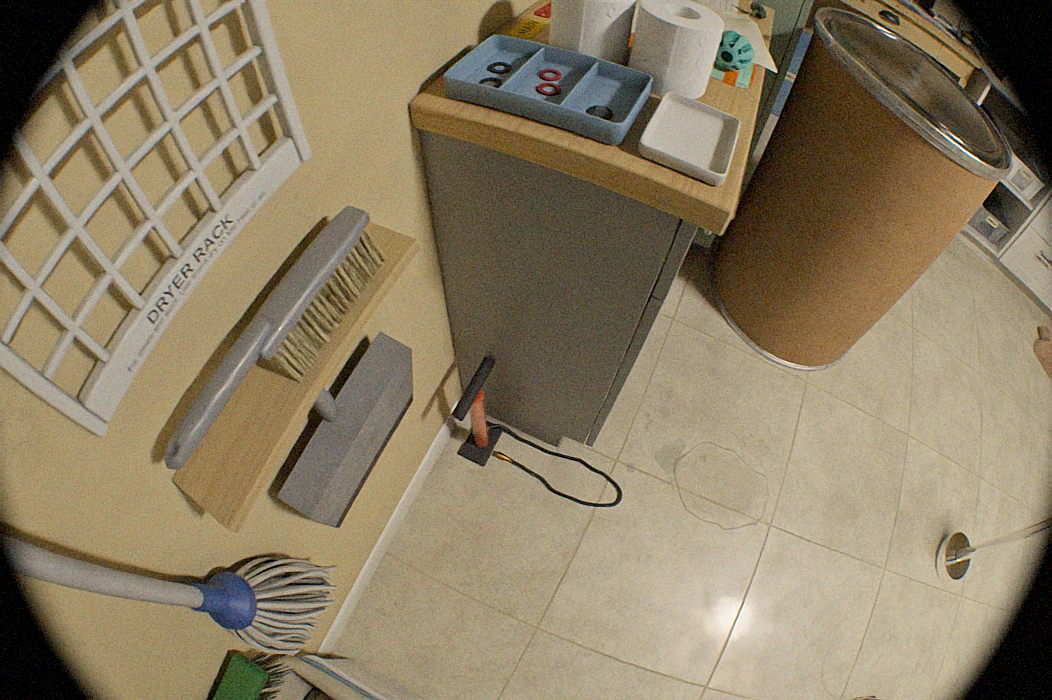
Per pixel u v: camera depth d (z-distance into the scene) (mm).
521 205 588
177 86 231
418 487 1178
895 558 1105
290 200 405
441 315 893
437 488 1203
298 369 422
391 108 479
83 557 265
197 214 307
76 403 217
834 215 918
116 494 302
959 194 670
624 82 515
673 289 1488
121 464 303
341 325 449
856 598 1060
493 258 707
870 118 702
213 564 473
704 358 1386
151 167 245
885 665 949
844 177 839
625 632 1053
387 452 912
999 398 1352
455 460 1237
